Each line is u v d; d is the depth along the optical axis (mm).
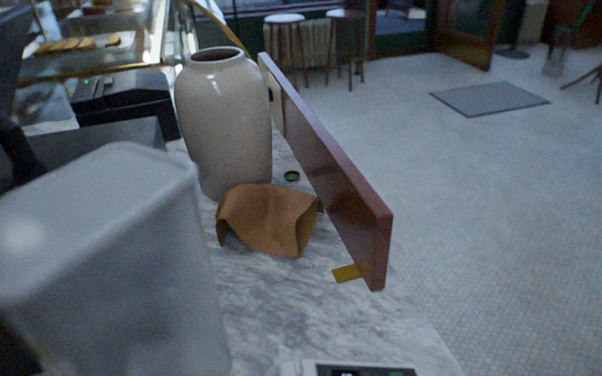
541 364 1296
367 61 4275
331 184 542
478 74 3832
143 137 615
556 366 1288
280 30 3345
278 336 424
